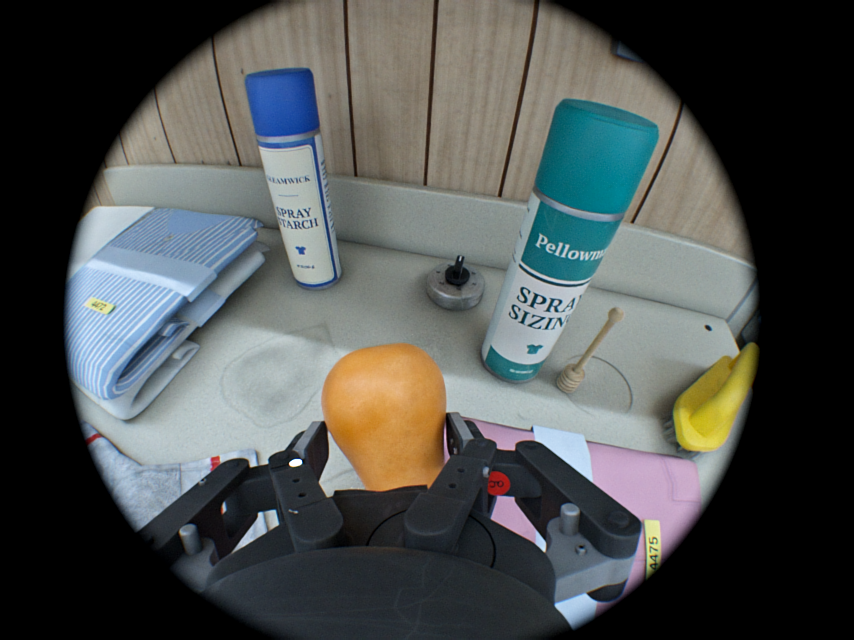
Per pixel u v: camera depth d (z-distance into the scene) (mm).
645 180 327
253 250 398
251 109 253
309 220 330
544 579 57
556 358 334
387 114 356
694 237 352
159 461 237
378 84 334
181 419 266
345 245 474
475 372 318
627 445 265
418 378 142
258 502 108
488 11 256
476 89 314
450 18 270
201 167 450
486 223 401
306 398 290
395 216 428
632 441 267
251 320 358
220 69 351
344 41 306
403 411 135
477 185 391
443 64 304
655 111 273
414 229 435
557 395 302
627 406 293
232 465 107
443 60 301
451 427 147
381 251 466
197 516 79
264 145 271
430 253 457
